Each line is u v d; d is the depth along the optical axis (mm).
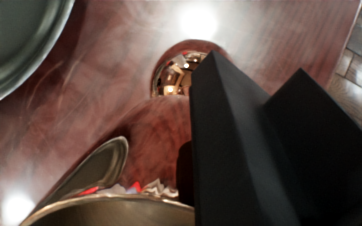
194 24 225
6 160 238
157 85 134
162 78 132
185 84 126
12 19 245
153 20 231
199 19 225
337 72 785
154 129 51
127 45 232
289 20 214
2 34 245
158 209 88
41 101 238
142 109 65
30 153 235
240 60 217
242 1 221
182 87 126
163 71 133
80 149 229
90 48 236
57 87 238
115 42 234
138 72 228
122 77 230
